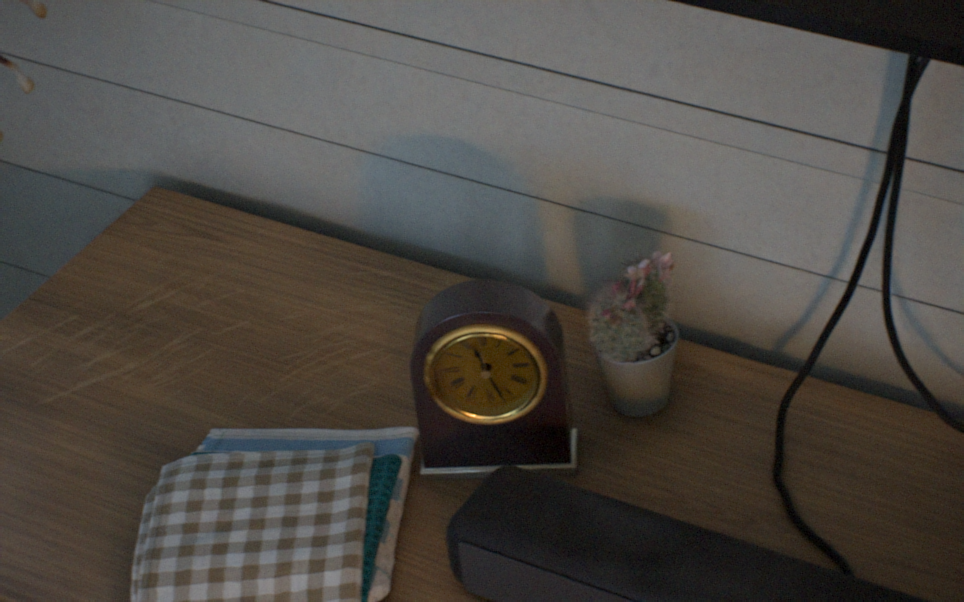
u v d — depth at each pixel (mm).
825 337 1983
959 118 1894
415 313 2189
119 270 2279
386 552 1952
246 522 1959
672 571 1824
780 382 2072
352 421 2090
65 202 2495
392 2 2129
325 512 1959
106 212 2471
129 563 1989
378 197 2263
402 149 2214
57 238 2532
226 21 2244
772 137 1996
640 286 2000
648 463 2015
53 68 2399
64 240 2528
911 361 2043
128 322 2220
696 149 2042
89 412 2133
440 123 2174
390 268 2240
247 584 1916
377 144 2227
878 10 1722
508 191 2176
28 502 2055
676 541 1846
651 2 1987
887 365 2059
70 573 1987
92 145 2429
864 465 1987
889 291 1900
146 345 2193
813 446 2010
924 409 2063
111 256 2296
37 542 2018
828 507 1956
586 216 2144
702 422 2045
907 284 2003
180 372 2161
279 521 1956
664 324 2032
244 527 1955
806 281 2056
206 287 2247
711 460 2010
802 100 1961
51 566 1995
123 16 2309
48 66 2401
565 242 2173
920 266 1987
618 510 1877
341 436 2054
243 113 2295
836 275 2036
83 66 2374
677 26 1986
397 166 2230
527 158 2143
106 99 2383
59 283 2273
